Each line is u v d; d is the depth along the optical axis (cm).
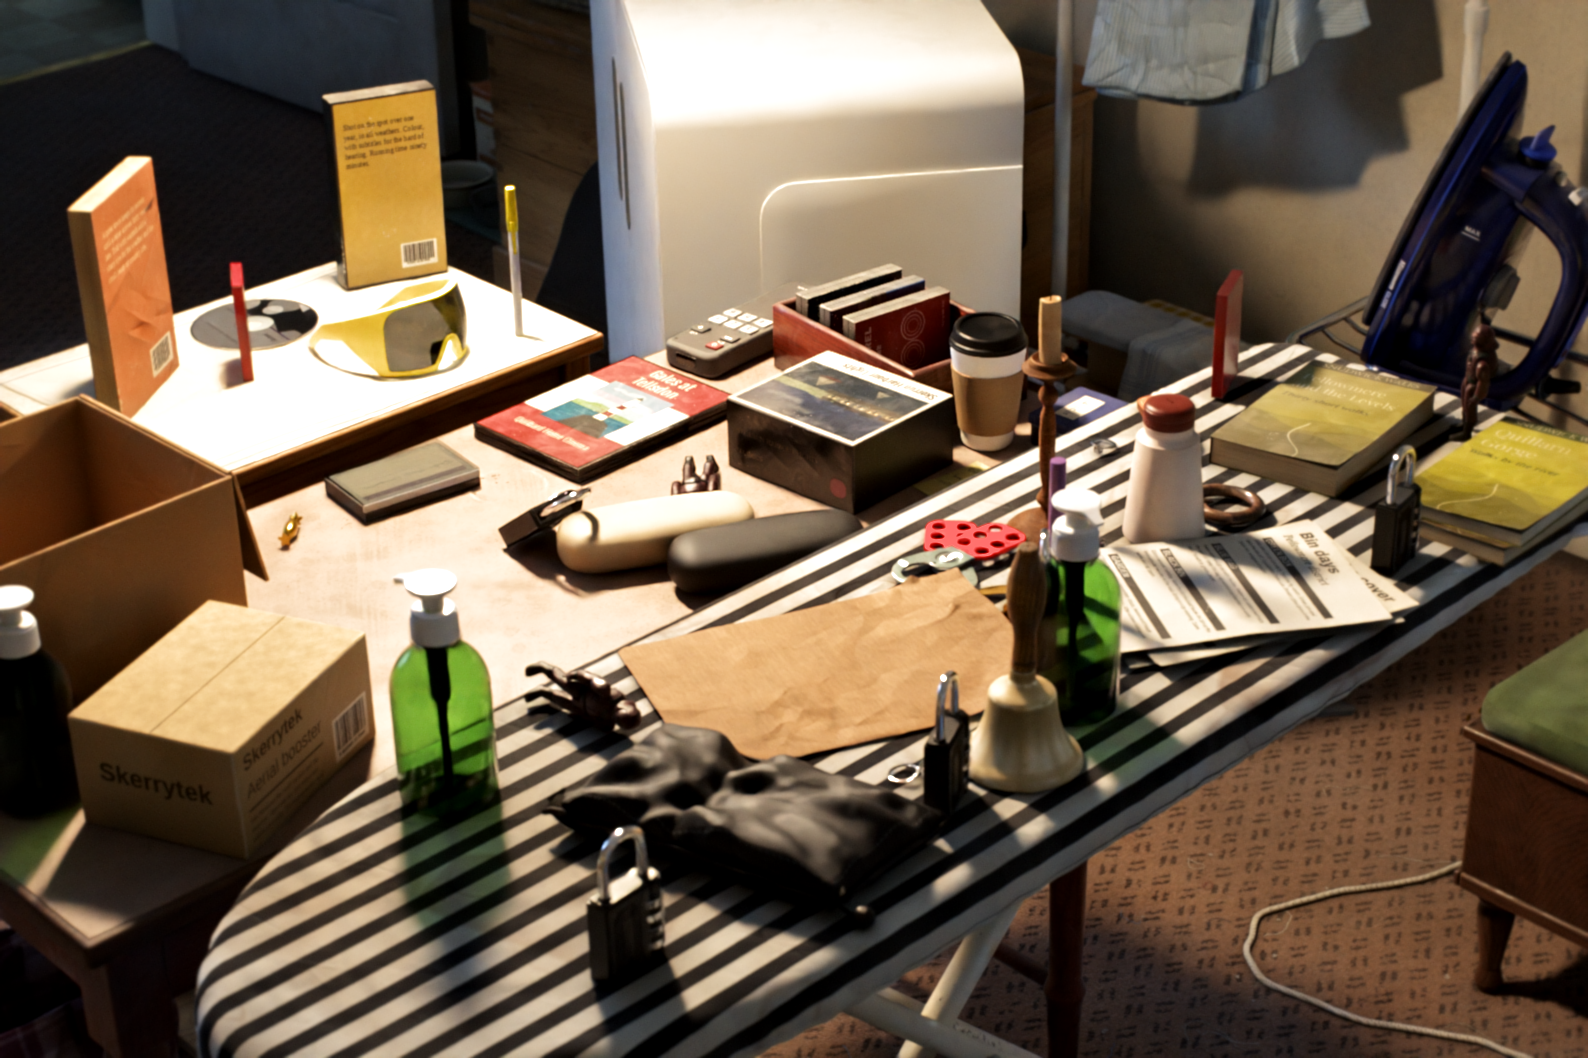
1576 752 265.6
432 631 174.8
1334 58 373.9
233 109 537.7
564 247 396.3
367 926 169.5
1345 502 216.5
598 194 393.4
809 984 164.7
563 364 259.8
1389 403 226.0
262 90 543.3
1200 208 400.4
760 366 254.3
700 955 166.4
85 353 259.6
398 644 211.0
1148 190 406.6
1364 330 251.1
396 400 249.1
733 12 296.2
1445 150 231.4
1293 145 384.0
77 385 253.4
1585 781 265.3
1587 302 231.7
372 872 174.6
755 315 258.5
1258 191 391.4
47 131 528.6
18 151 519.1
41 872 185.3
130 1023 185.5
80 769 188.3
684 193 280.3
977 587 205.4
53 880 184.4
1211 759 187.6
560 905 171.2
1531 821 272.6
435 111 267.9
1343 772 324.7
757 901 171.1
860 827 171.7
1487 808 276.2
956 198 284.5
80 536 195.2
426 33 500.4
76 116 535.8
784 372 237.8
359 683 196.0
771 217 282.4
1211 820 316.5
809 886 168.6
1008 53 282.6
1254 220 393.7
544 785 183.1
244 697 188.2
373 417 246.6
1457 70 360.1
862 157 281.4
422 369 253.5
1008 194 285.2
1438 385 240.8
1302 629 197.6
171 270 466.5
